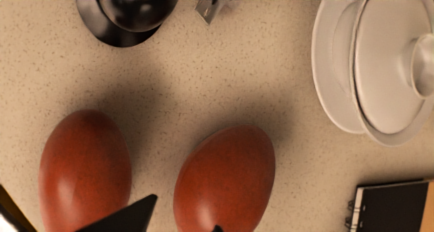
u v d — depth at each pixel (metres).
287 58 0.300
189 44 0.274
